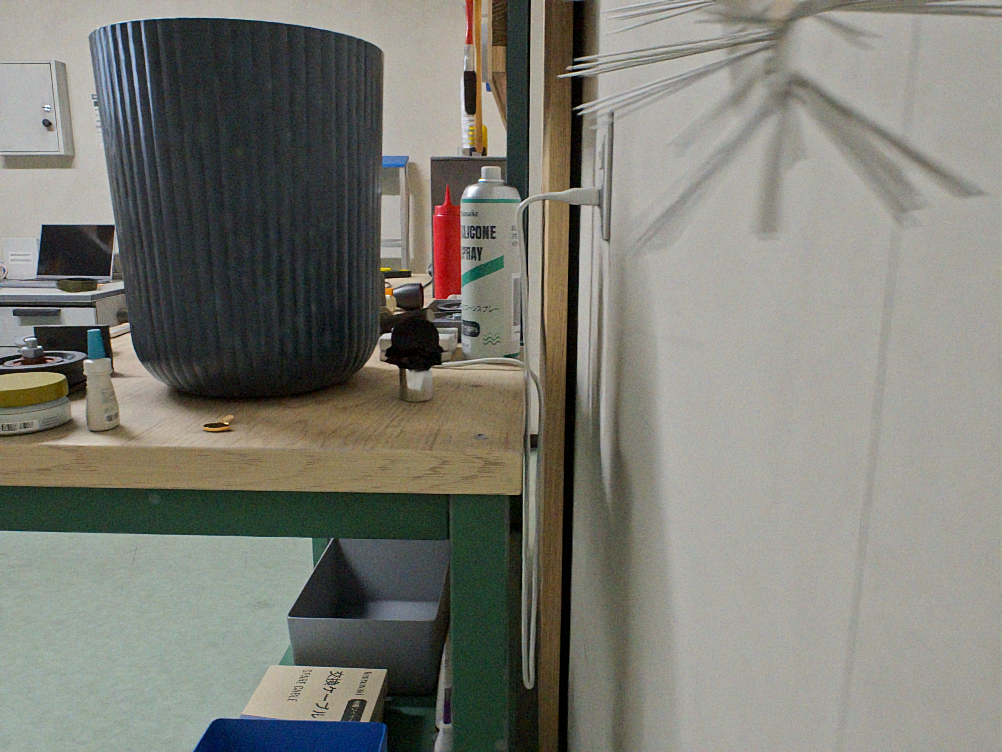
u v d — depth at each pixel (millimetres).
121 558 2294
